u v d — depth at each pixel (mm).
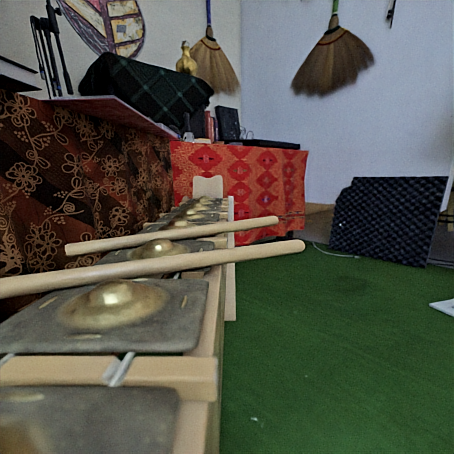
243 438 504
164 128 769
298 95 1707
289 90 1746
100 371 122
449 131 1214
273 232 1660
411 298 1026
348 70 1446
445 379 636
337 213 1636
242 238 1449
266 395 596
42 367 126
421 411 555
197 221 499
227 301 912
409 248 1361
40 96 1242
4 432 91
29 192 431
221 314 275
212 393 118
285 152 1572
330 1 1460
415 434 508
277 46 1742
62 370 124
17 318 169
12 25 1139
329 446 488
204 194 974
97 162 577
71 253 288
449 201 2094
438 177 1257
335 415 546
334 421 534
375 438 501
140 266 230
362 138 1484
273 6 1706
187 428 109
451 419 538
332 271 1319
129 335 146
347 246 1607
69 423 95
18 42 1160
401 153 1365
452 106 1191
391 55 1311
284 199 1596
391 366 677
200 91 1507
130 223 684
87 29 1304
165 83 1359
